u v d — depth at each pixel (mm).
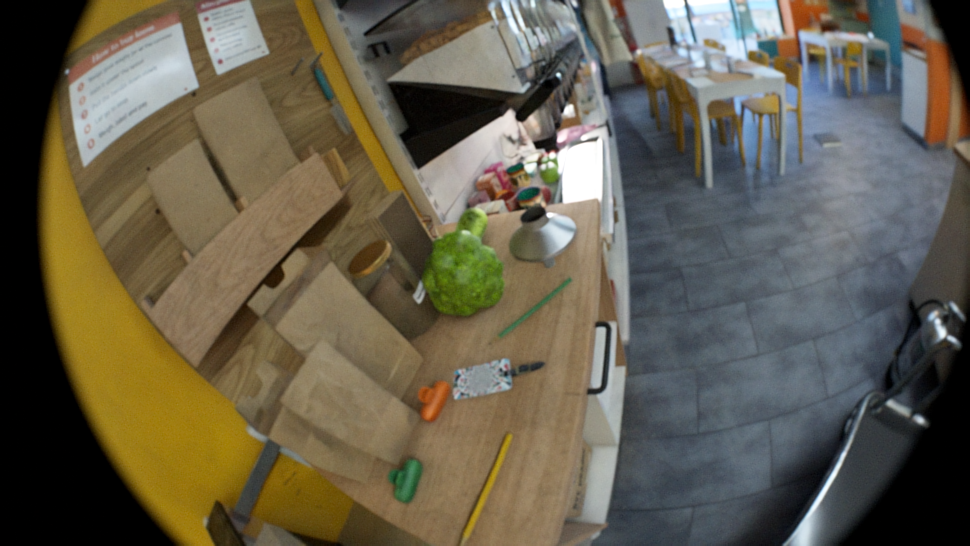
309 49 573
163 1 173
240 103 390
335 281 338
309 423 240
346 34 664
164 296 201
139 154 203
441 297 453
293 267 352
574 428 279
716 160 2045
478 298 449
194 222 293
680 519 478
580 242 555
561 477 231
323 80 596
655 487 634
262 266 379
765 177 1628
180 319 218
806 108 2031
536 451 268
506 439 287
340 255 626
